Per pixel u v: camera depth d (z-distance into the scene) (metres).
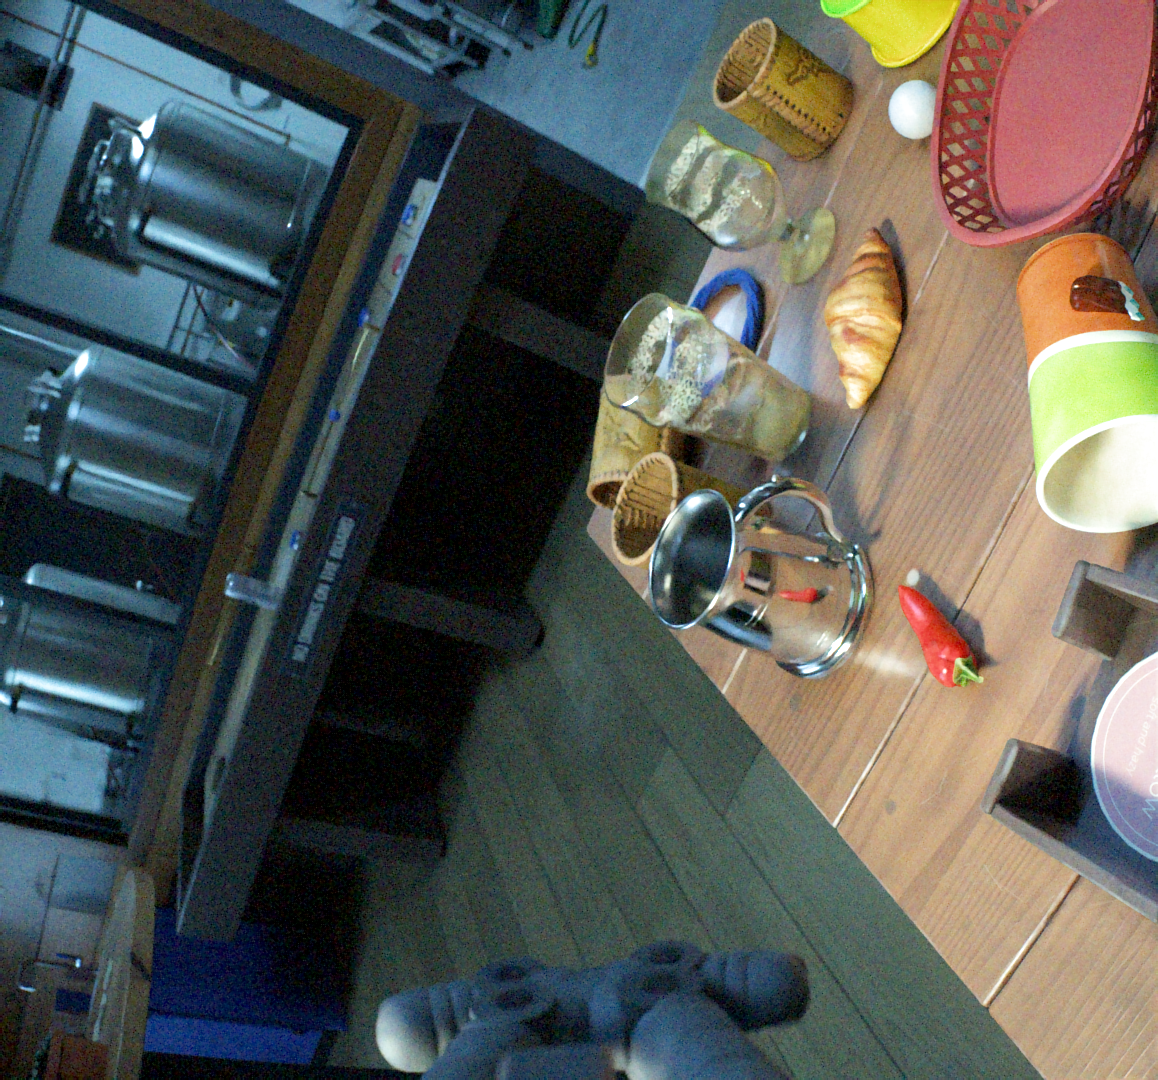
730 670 0.698
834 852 1.479
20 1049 3.233
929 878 0.488
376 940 3.122
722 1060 0.137
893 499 0.596
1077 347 0.402
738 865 1.671
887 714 0.551
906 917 1.313
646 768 2.016
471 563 2.791
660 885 1.854
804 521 0.670
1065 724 0.442
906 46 0.680
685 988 0.164
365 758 2.990
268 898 3.378
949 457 0.562
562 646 2.511
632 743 2.091
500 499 3.086
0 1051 3.202
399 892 3.051
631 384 0.693
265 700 2.283
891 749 0.540
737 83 0.786
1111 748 0.404
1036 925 0.422
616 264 2.893
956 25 0.585
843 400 0.666
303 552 2.171
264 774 2.365
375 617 3.086
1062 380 0.401
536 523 2.879
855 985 1.354
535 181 2.711
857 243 0.698
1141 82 0.437
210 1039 2.924
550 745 2.419
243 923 3.357
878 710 0.558
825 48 0.809
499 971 0.181
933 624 0.514
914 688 0.539
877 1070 1.266
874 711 0.561
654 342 0.696
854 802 0.553
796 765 0.607
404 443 2.160
